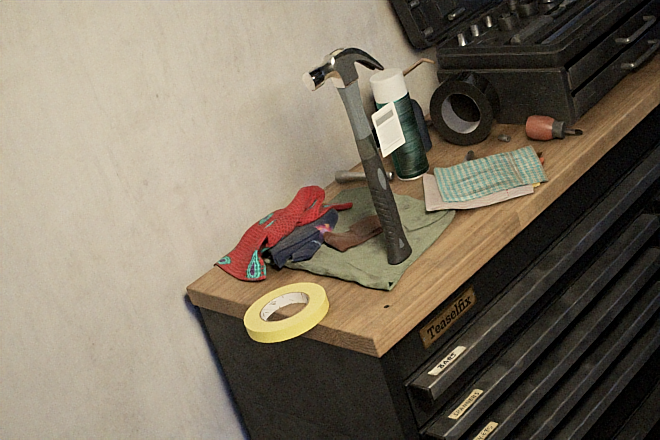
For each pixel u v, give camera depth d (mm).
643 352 1904
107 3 1685
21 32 1584
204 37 1824
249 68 1898
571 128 1856
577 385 1764
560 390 1768
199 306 1801
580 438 1778
